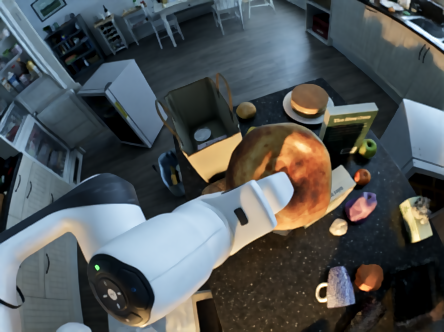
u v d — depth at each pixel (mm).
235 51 2900
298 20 3139
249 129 914
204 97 882
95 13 3296
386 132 1100
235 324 539
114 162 2262
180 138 711
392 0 1480
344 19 1982
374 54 1795
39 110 1740
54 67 1500
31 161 1505
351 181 492
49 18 2923
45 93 1605
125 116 1807
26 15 2607
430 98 1297
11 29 993
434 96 1243
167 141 2233
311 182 384
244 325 532
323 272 564
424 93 1349
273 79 2393
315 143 378
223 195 242
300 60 2498
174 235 171
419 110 817
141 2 3386
